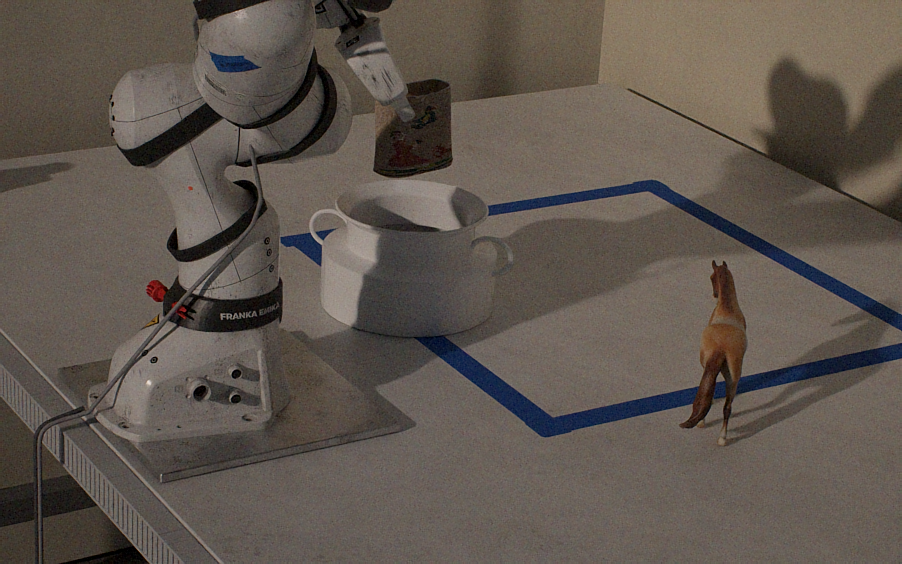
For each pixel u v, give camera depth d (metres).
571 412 2.415
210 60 2.033
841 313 2.733
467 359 2.533
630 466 2.299
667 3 3.535
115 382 2.285
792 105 3.303
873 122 3.153
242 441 2.276
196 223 2.246
